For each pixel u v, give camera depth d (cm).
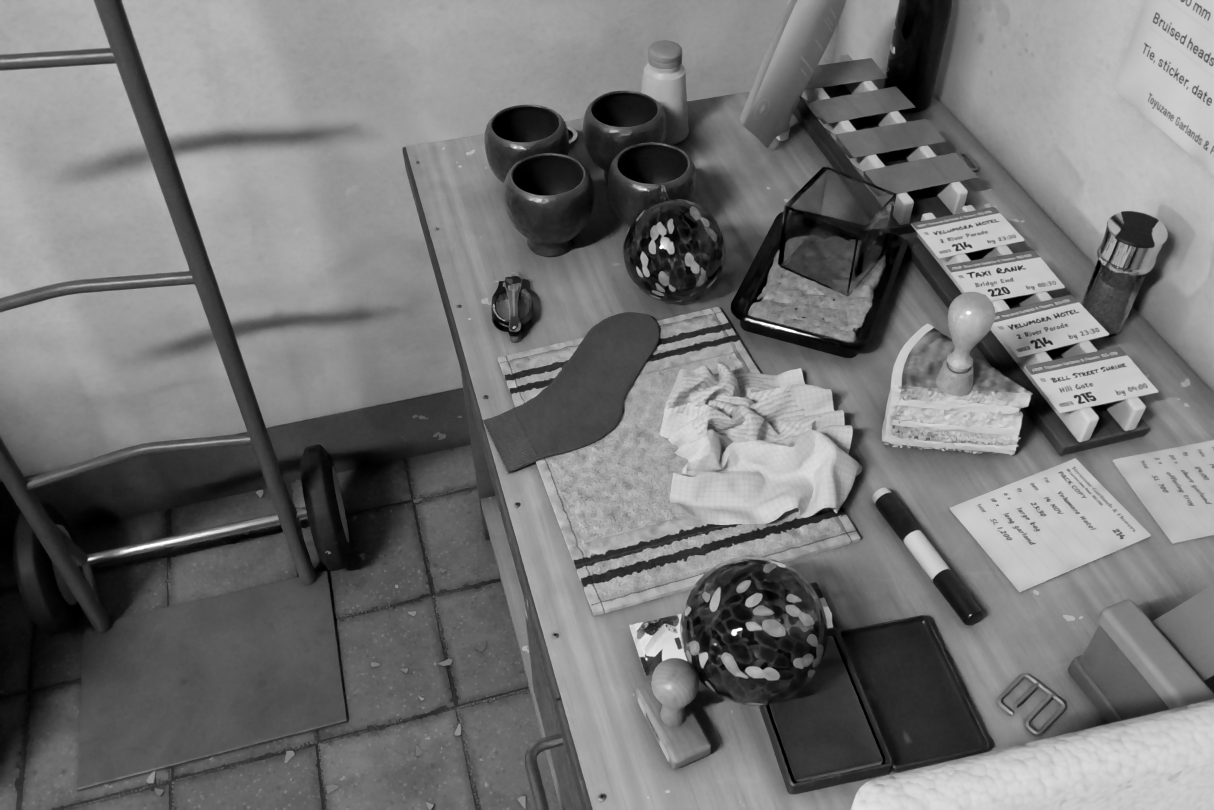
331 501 166.2
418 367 181.5
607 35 149.7
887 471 94.4
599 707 79.1
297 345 171.4
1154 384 101.5
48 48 130.5
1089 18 107.2
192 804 151.5
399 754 156.4
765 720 77.5
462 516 186.0
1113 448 96.1
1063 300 103.2
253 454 184.2
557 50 149.1
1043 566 87.2
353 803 151.4
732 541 88.8
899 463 95.0
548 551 88.7
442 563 179.3
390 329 174.3
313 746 157.3
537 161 113.8
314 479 166.1
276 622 170.8
